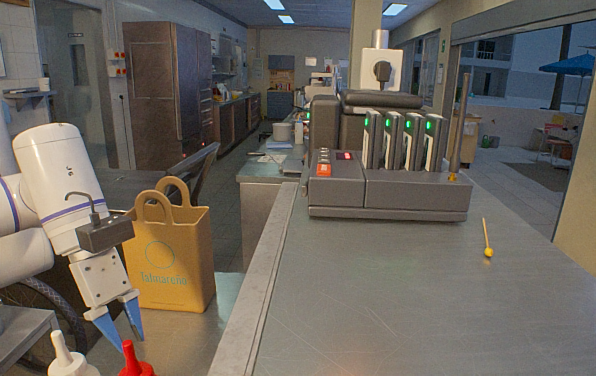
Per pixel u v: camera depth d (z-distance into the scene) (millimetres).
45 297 1371
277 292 266
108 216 532
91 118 3698
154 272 780
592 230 2137
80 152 509
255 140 7336
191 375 636
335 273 295
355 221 401
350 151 513
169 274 780
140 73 3875
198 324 775
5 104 2138
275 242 346
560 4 2494
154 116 4036
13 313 930
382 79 676
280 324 231
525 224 408
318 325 232
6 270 823
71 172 486
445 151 5558
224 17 7556
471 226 398
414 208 391
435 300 262
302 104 5478
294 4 6469
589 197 2180
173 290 794
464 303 259
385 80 676
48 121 2733
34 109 2563
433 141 417
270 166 2093
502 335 224
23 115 2465
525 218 3792
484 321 238
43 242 902
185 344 712
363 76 707
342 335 223
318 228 379
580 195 2269
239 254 2829
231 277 967
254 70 10039
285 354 205
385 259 320
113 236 459
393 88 714
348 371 195
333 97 583
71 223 476
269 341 215
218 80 7394
